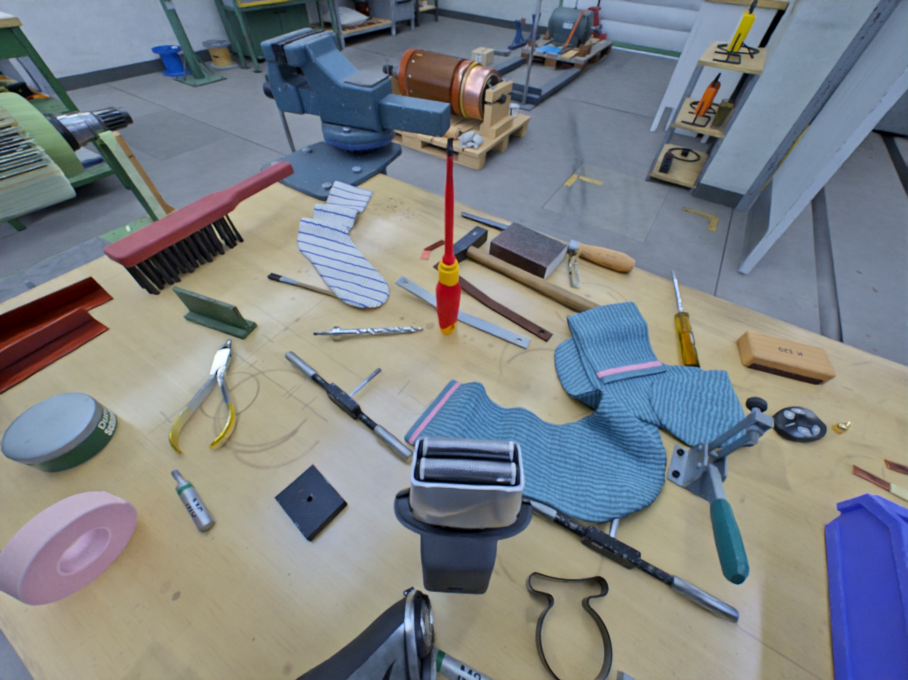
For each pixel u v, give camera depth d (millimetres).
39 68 1725
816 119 1878
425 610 238
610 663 254
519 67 4321
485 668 261
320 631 270
